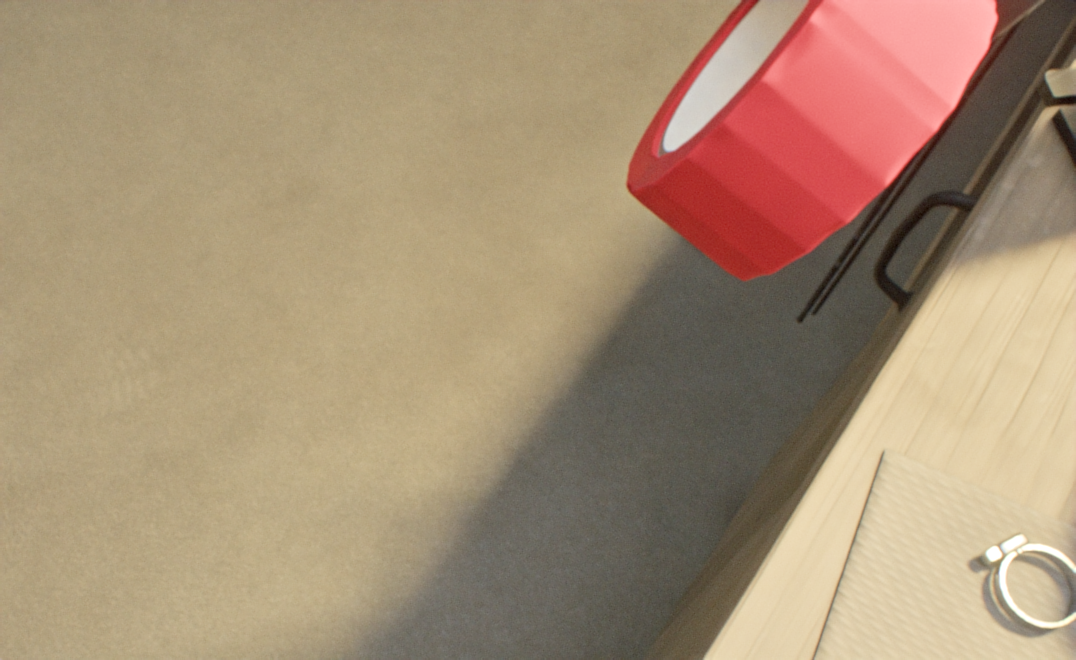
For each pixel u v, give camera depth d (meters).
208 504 1.537
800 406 1.637
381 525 1.537
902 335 0.626
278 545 1.520
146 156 1.748
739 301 1.699
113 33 1.836
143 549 1.509
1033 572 0.570
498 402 1.616
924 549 0.572
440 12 1.885
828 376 1.658
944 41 0.321
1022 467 0.595
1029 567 0.571
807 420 1.192
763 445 1.610
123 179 1.730
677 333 1.673
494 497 1.561
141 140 1.759
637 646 1.490
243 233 1.703
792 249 0.355
